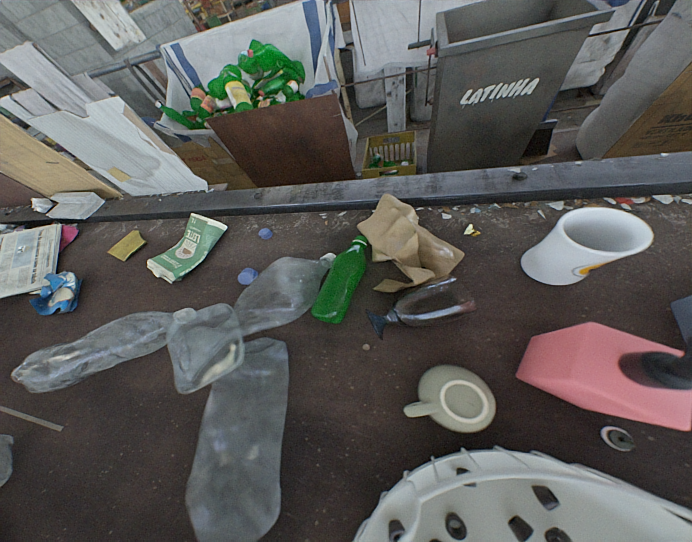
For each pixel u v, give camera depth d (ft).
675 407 0.617
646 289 1.119
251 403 1.255
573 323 1.113
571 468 0.655
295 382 1.260
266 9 23.454
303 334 1.396
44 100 6.175
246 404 1.258
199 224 1.911
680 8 3.031
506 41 2.780
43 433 1.441
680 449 0.837
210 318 1.613
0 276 2.218
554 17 3.342
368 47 4.297
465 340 1.180
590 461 0.871
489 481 0.894
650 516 0.745
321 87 3.458
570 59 2.915
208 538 1.002
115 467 1.240
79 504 1.186
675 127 3.301
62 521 1.163
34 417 1.514
